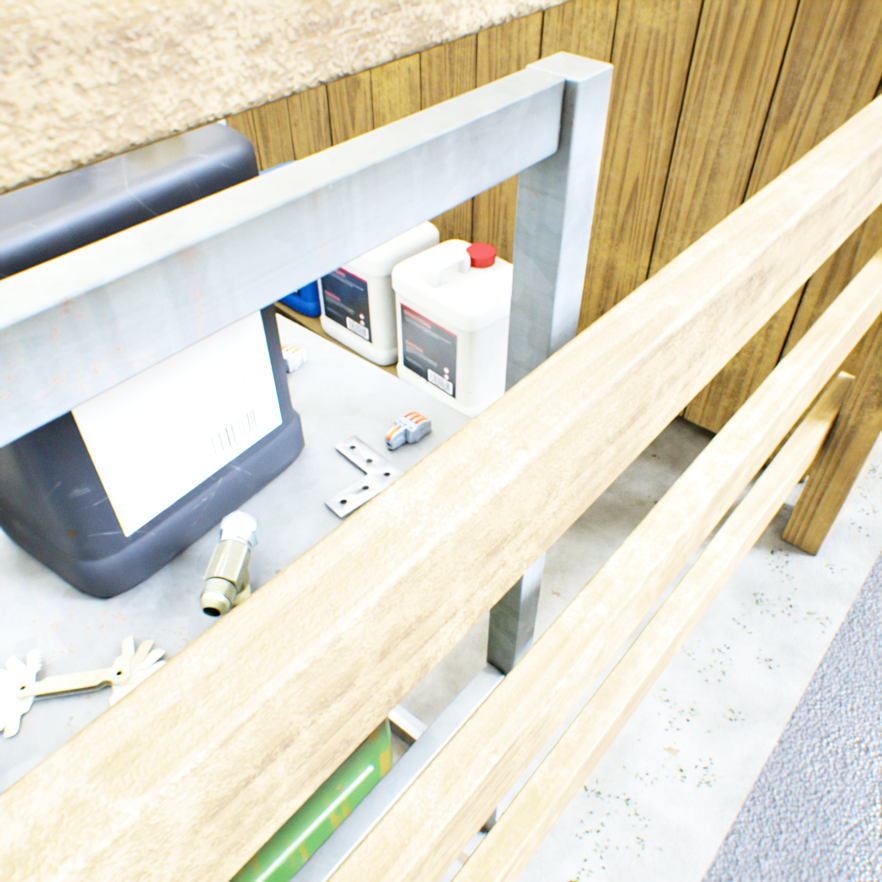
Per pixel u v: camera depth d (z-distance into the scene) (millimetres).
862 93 1184
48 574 496
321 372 656
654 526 709
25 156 122
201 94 141
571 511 421
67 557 464
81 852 220
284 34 149
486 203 1765
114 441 426
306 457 581
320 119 1956
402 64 1702
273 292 315
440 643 357
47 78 120
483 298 1393
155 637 465
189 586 493
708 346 487
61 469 411
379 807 719
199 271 282
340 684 295
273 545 519
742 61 1267
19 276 253
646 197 1505
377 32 167
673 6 1286
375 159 328
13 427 252
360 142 339
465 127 363
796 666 1337
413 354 1552
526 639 796
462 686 1292
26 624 469
